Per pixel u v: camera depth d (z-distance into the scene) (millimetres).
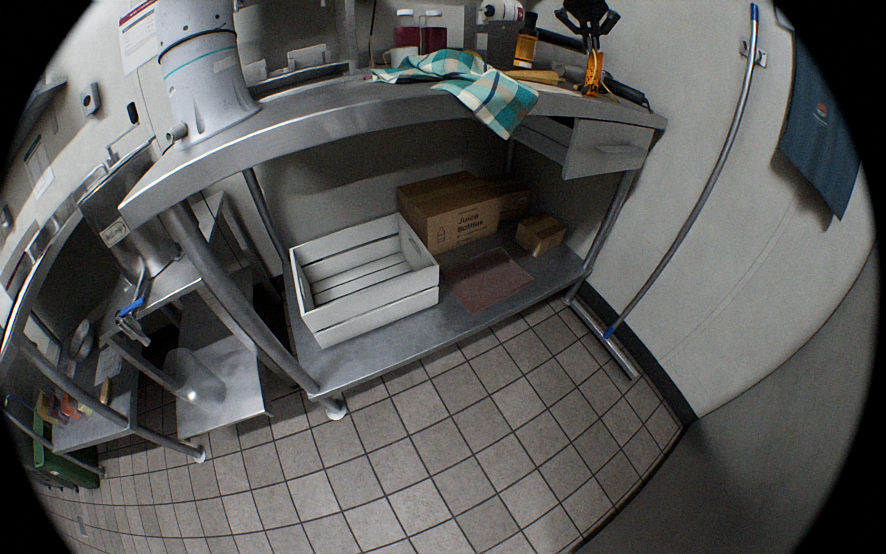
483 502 694
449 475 757
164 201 200
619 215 871
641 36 418
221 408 603
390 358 796
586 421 847
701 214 555
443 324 874
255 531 559
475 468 770
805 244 213
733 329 524
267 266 1113
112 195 284
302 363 776
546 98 343
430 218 929
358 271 1013
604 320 1117
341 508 669
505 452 801
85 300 555
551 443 808
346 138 900
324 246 888
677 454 604
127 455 570
